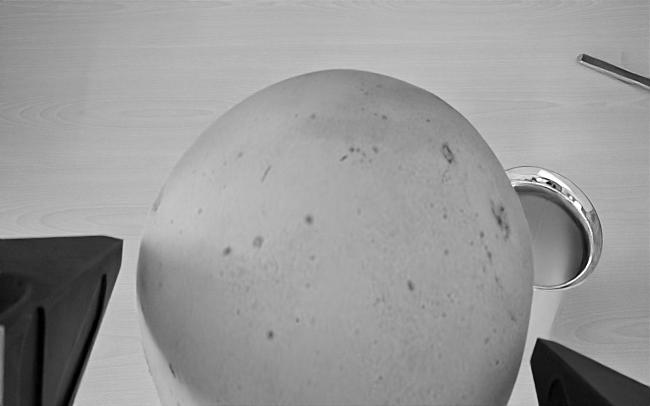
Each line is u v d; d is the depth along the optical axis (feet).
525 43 1.974
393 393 0.418
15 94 1.853
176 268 0.434
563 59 1.944
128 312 1.534
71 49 1.940
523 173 1.418
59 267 0.387
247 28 1.991
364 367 0.412
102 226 1.646
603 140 1.799
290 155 0.440
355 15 2.024
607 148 1.785
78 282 0.380
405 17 2.022
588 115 1.841
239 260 0.418
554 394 0.476
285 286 0.410
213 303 0.417
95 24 1.991
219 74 1.899
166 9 2.026
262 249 0.417
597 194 1.712
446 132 0.480
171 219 0.450
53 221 1.652
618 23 2.021
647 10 2.051
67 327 0.371
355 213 0.425
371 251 0.420
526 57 1.947
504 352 0.461
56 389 0.369
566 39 1.985
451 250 0.438
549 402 0.480
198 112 1.829
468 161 0.472
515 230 0.480
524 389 1.456
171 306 0.432
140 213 1.666
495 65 1.929
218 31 1.983
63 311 0.358
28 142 1.771
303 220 0.420
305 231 0.418
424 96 0.518
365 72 0.523
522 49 1.962
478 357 0.445
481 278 0.447
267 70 1.909
